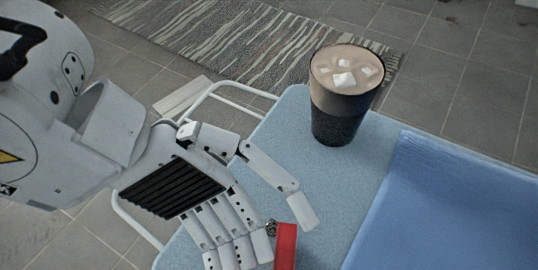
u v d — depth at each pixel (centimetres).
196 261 38.0
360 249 37.3
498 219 38.8
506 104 158.7
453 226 38.6
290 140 47.7
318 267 37.0
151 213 134.2
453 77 171.3
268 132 48.8
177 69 186.2
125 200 138.3
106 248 126.4
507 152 142.8
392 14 206.9
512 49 181.6
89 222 133.2
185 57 192.1
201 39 200.6
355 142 46.9
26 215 136.6
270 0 223.5
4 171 17.6
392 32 196.2
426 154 44.4
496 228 38.2
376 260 36.5
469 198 40.4
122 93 22.8
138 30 209.0
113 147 20.1
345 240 38.6
